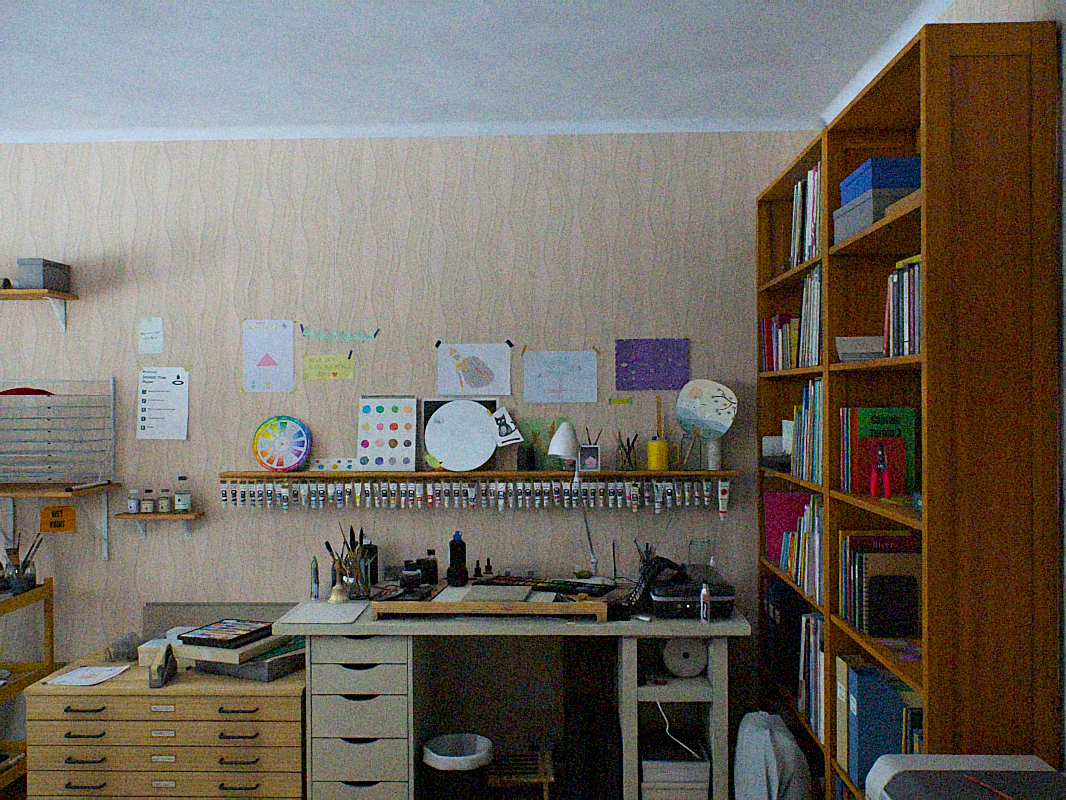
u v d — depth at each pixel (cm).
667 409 390.4
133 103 361.1
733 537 389.9
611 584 376.5
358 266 394.4
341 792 321.8
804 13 280.0
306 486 383.6
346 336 394.8
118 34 292.5
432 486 394.0
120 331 398.1
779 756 290.8
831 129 280.1
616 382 390.1
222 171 396.0
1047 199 204.5
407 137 393.3
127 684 328.7
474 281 392.8
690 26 289.3
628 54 312.8
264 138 395.3
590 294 391.2
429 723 358.8
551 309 391.8
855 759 262.3
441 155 392.8
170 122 386.3
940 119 205.2
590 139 390.7
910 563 257.6
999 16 233.9
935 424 205.7
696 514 390.4
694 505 390.4
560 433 365.3
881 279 282.2
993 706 206.2
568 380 391.5
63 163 398.3
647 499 378.9
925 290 206.0
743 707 390.3
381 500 394.8
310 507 395.9
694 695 317.6
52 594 382.9
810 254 306.1
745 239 388.8
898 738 259.2
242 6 272.2
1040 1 213.8
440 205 393.0
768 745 294.8
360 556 360.2
